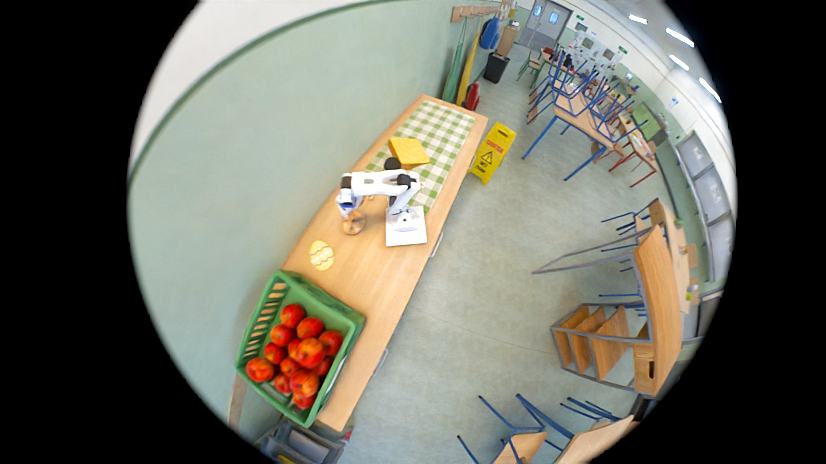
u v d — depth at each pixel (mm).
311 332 362
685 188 2042
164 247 109
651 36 1825
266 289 358
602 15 2644
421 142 812
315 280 495
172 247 130
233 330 296
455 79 1311
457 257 1424
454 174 750
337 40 342
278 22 186
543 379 969
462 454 606
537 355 1079
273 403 201
